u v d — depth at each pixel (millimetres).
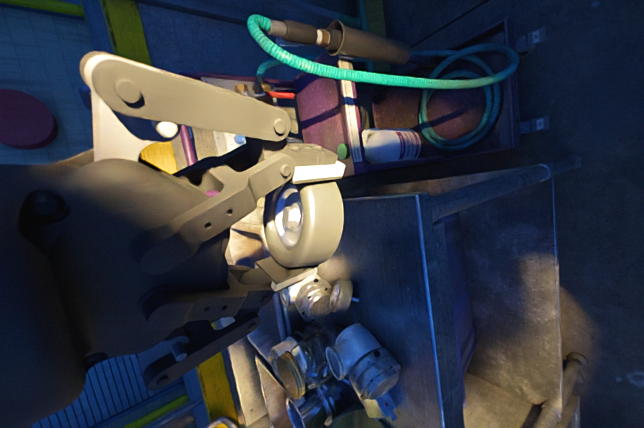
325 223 137
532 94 897
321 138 876
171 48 845
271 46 496
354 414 549
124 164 77
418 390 401
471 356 899
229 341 146
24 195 64
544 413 761
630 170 761
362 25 1158
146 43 801
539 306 764
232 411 976
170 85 72
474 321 933
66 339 65
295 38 563
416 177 1320
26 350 57
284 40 569
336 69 541
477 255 874
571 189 871
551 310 743
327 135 849
